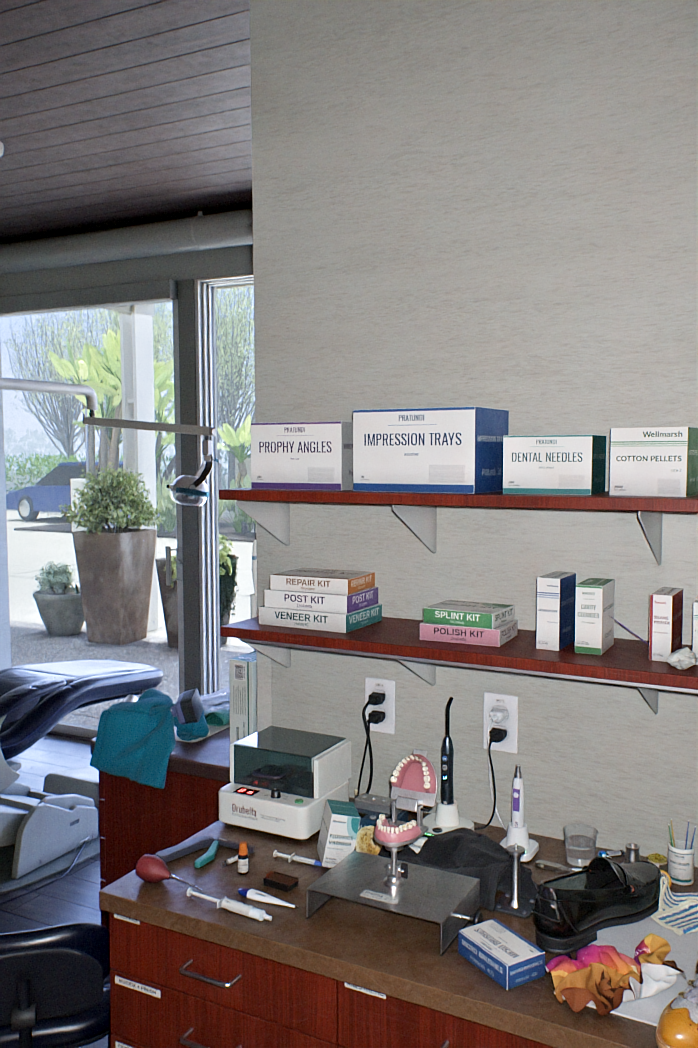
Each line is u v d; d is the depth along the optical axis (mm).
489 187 1778
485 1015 1274
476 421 1613
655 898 1508
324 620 1790
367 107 1885
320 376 1980
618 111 1660
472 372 1820
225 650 7701
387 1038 1378
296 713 2070
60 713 3691
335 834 1660
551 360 1746
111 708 2454
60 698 3696
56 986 1728
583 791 1777
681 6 1602
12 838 3613
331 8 1906
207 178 3969
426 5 1812
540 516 1777
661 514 1660
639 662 1522
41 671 3976
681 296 1632
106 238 4691
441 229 1829
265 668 2098
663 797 1708
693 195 1612
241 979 1497
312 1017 1438
